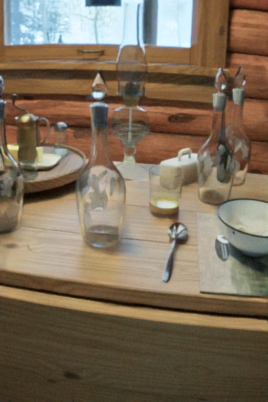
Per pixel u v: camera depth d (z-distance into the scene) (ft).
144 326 1.979
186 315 1.987
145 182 3.434
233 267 2.193
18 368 2.249
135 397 2.166
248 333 1.901
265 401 2.043
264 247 2.147
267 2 4.260
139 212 2.869
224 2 4.268
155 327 1.971
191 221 2.761
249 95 4.727
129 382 2.131
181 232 2.567
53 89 4.942
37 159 3.290
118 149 5.160
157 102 4.888
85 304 2.042
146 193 3.204
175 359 2.024
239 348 1.940
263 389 2.014
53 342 2.117
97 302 2.063
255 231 2.530
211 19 4.360
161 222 2.732
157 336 1.988
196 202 3.071
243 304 1.958
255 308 1.955
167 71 4.555
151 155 5.118
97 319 2.010
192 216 2.836
